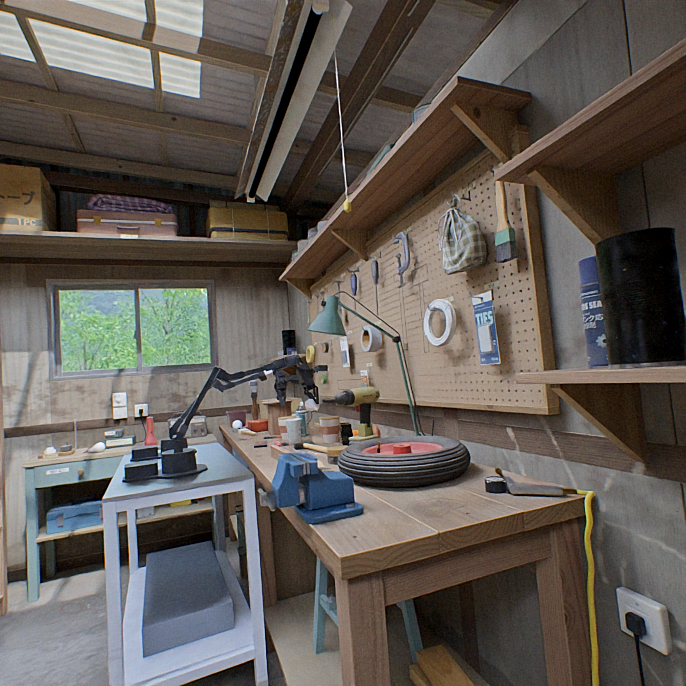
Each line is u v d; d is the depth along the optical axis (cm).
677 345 57.3
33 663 176.6
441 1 160.7
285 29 115.3
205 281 311.8
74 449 255.9
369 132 264.4
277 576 179.1
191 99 231.4
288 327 331.8
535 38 97.5
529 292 99.1
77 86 218.7
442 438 126.2
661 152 73.0
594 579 90.8
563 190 76.0
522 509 83.0
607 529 87.2
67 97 219.8
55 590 240.3
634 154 73.0
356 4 175.8
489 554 83.6
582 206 77.4
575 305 91.5
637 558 81.7
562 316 94.8
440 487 103.1
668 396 74.8
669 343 57.3
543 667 105.8
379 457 107.1
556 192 75.5
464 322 122.7
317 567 141.6
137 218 258.7
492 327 106.6
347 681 73.5
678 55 50.0
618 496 84.6
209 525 299.2
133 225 257.7
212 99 230.5
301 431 206.6
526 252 99.2
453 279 126.5
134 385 289.1
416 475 102.2
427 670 119.6
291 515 99.2
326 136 229.5
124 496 130.1
